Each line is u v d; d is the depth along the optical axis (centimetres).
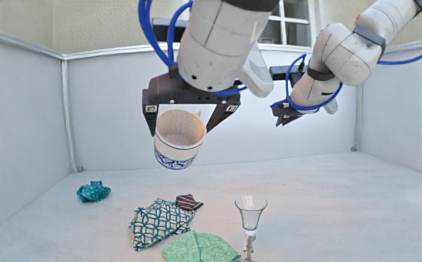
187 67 21.1
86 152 109.0
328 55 28.7
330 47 27.7
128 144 110.8
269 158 120.3
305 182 83.8
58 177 92.4
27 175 69.2
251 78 23.2
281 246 46.5
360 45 25.5
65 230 53.4
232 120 114.5
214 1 14.3
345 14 121.6
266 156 119.9
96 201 73.6
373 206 57.1
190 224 59.4
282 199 71.1
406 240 38.2
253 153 118.7
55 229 53.2
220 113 33.9
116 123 108.4
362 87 116.7
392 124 95.8
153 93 25.8
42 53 78.6
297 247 45.3
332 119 120.9
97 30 107.6
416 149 80.4
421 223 42.4
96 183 78.5
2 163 56.1
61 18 103.3
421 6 22.0
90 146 108.8
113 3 106.0
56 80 93.5
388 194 62.7
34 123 76.0
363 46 25.6
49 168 85.4
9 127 60.6
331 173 90.7
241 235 52.8
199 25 16.9
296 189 78.1
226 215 63.6
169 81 25.8
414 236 38.5
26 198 66.7
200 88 22.6
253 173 99.7
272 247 46.6
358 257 37.6
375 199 61.2
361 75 26.2
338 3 119.8
